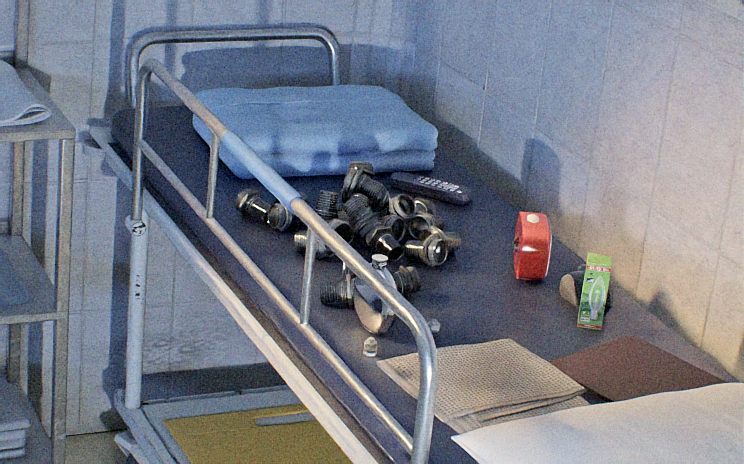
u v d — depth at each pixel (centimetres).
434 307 272.8
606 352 261.7
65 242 324.1
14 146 352.2
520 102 334.5
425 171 329.3
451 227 304.1
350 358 252.9
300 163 317.9
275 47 371.2
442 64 363.1
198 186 310.8
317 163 319.0
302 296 247.5
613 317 275.9
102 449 382.7
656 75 292.0
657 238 295.6
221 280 288.8
